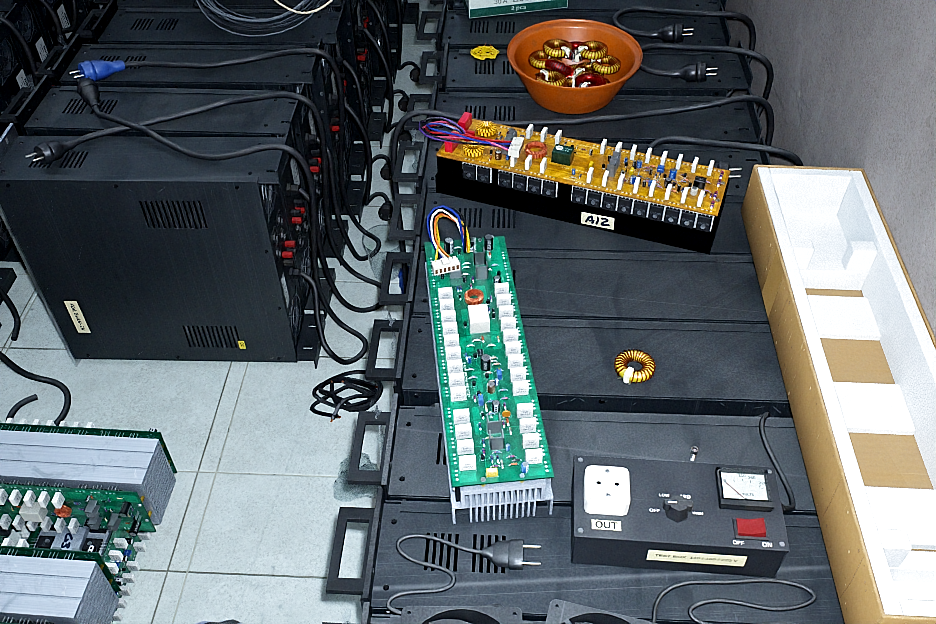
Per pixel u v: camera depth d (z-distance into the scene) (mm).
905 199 1205
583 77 1635
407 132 2412
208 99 1721
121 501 1423
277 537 1606
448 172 1478
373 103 2520
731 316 1296
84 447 1462
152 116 1684
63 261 1685
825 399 1043
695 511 997
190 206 1748
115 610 1509
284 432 1767
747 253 1391
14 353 1927
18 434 1483
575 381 1218
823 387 1055
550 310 1312
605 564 1017
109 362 1904
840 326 1225
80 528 1492
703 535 976
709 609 989
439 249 1292
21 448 1463
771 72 1755
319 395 1830
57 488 1411
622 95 1696
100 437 1475
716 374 1222
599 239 1418
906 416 1118
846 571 947
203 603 1521
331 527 1618
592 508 990
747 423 1159
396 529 1066
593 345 1263
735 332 1275
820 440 1036
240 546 1595
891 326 1184
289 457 1726
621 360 1219
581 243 1413
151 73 1791
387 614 989
